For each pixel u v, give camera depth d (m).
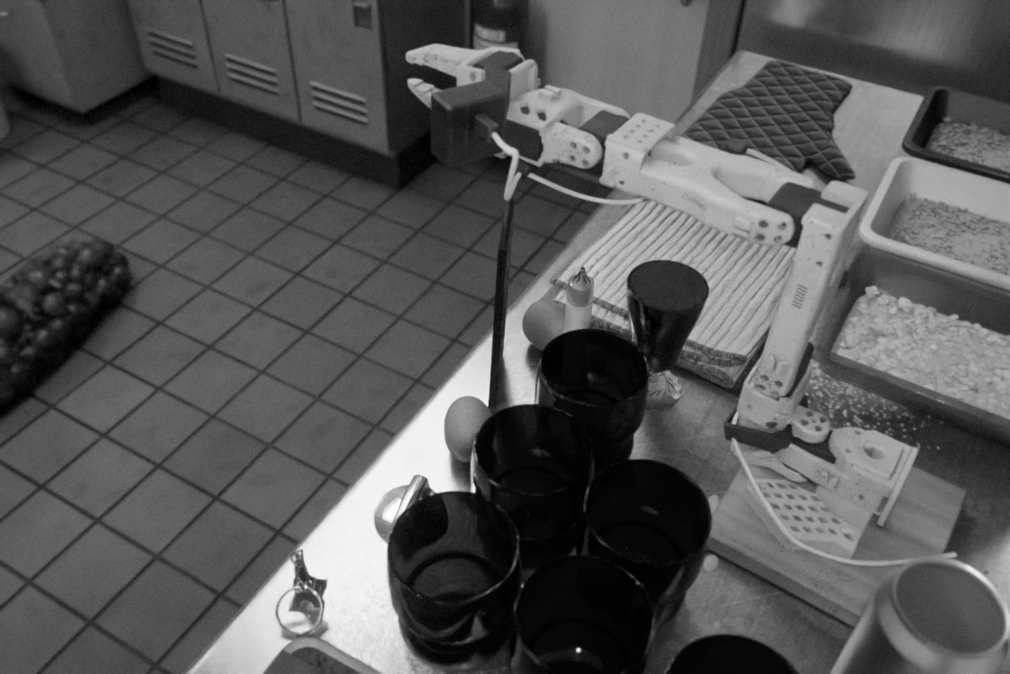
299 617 0.634
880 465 0.629
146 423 1.945
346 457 1.894
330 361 2.095
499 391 0.797
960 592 0.500
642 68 2.399
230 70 2.611
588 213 2.549
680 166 0.584
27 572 1.675
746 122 1.129
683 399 0.795
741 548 0.662
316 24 2.341
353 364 2.095
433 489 0.717
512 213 0.703
